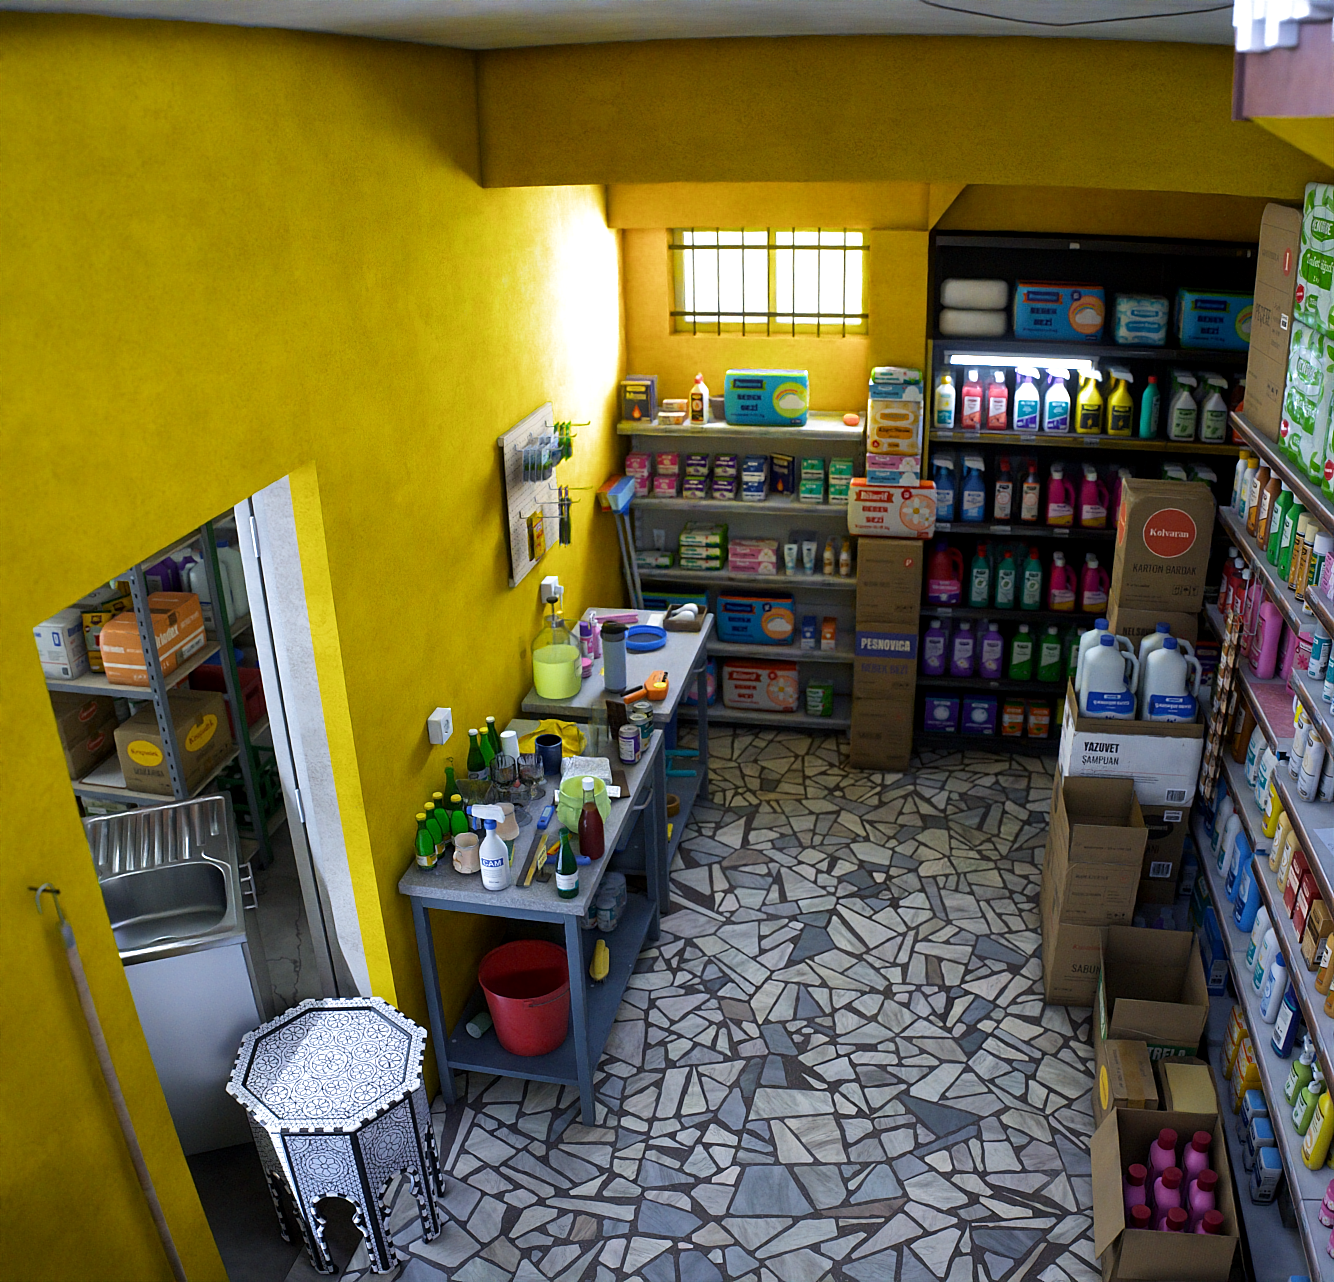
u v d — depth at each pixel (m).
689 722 5.862
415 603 3.337
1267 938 3.198
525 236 4.041
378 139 2.894
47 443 1.820
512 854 3.346
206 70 2.141
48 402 1.814
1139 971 3.752
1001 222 4.738
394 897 3.284
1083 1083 3.574
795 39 3.276
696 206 4.960
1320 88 1.318
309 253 2.613
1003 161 3.293
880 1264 2.996
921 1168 3.301
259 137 2.357
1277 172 3.138
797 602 5.788
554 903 3.167
